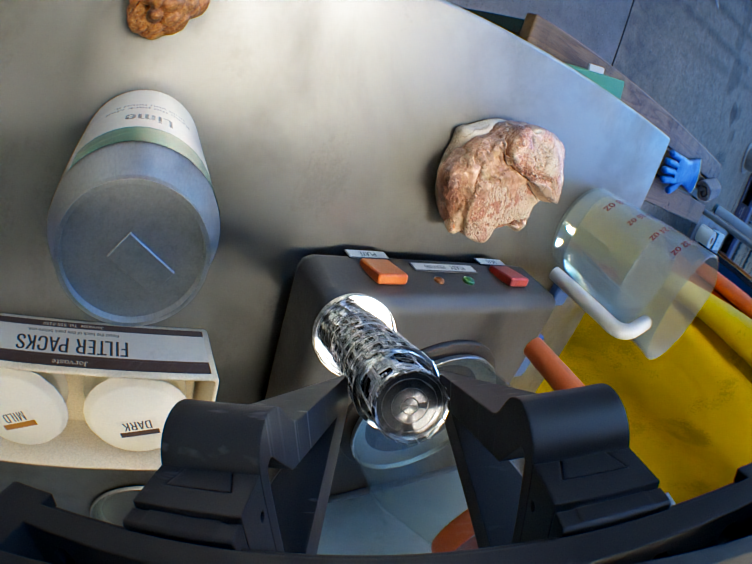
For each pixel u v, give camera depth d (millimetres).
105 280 130
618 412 69
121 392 248
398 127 284
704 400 500
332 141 270
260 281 304
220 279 289
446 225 319
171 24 169
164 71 201
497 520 93
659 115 998
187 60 203
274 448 76
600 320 328
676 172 1138
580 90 332
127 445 271
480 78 287
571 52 762
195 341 289
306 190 282
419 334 297
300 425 92
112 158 118
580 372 742
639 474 58
